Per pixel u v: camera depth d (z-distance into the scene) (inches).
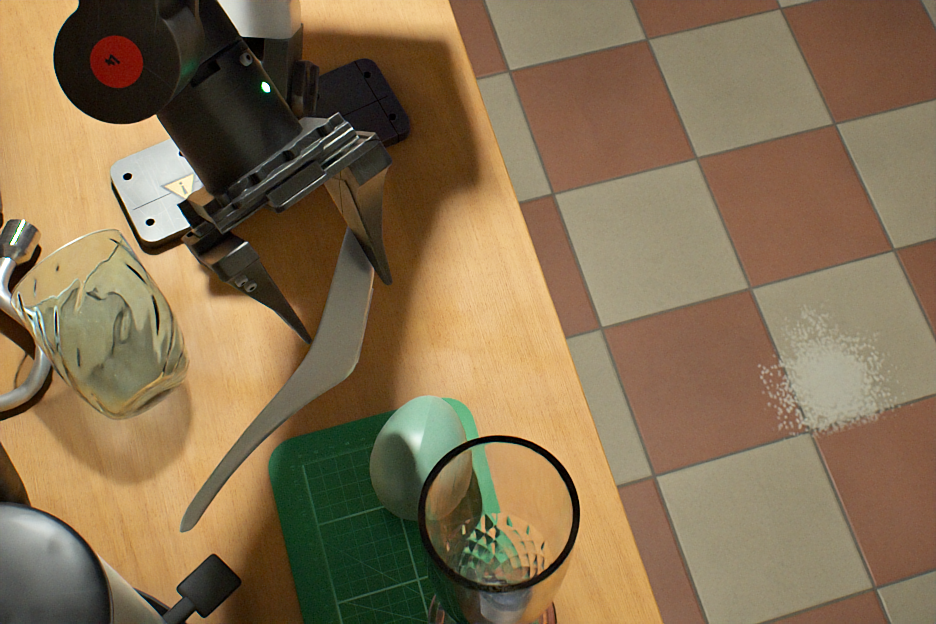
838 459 81.55
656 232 87.65
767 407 82.78
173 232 45.31
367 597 40.71
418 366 44.11
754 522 79.61
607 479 42.76
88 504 41.62
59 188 46.29
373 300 45.05
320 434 42.85
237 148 33.17
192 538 41.32
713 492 80.28
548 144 90.13
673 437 81.65
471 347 44.49
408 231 46.22
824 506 80.24
